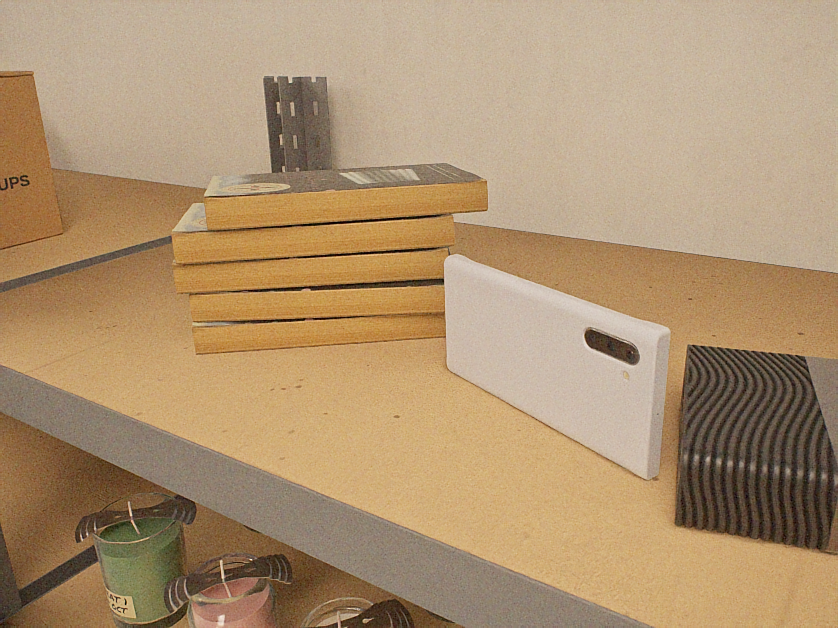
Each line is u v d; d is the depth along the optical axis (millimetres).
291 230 477
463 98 818
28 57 1247
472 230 795
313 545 365
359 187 478
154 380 471
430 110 846
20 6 1217
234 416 424
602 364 355
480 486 354
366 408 429
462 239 763
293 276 493
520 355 405
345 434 402
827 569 294
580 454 377
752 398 347
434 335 522
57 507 864
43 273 699
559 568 299
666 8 676
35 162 785
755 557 302
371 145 907
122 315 582
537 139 784
